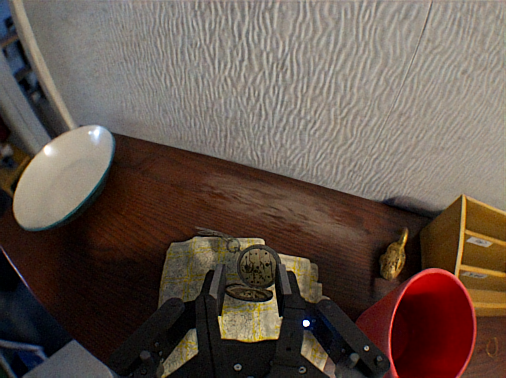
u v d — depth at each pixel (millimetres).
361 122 213
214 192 297
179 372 68
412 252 232
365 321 154
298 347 78
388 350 97
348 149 247
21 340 587
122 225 261
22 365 420
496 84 104
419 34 120
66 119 405
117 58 248
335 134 238
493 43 82
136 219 268
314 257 238
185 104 281
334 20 146
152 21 193
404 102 174
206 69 229
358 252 239
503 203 181
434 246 203
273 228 263
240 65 213
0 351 472
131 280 216
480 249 165
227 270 205
